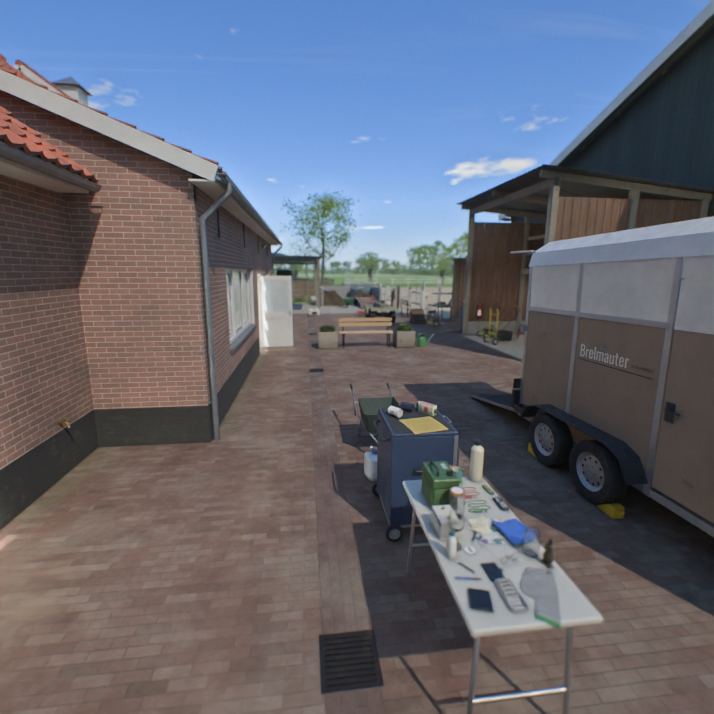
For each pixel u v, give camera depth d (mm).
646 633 2392
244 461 4533
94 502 3714
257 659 2218
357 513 3567
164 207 4450
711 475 2781
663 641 2340
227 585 2740
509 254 13470
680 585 2762
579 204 8854
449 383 7779
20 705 1977
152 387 4822
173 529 3332
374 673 2147
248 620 2466
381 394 7053
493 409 6309
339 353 10597
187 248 4563
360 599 2627
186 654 2245
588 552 3084
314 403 6545
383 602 2606
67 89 14523
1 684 2077
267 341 11400
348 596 2651
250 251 9022
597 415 3871
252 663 2195
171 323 4703
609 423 3719
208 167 4279
